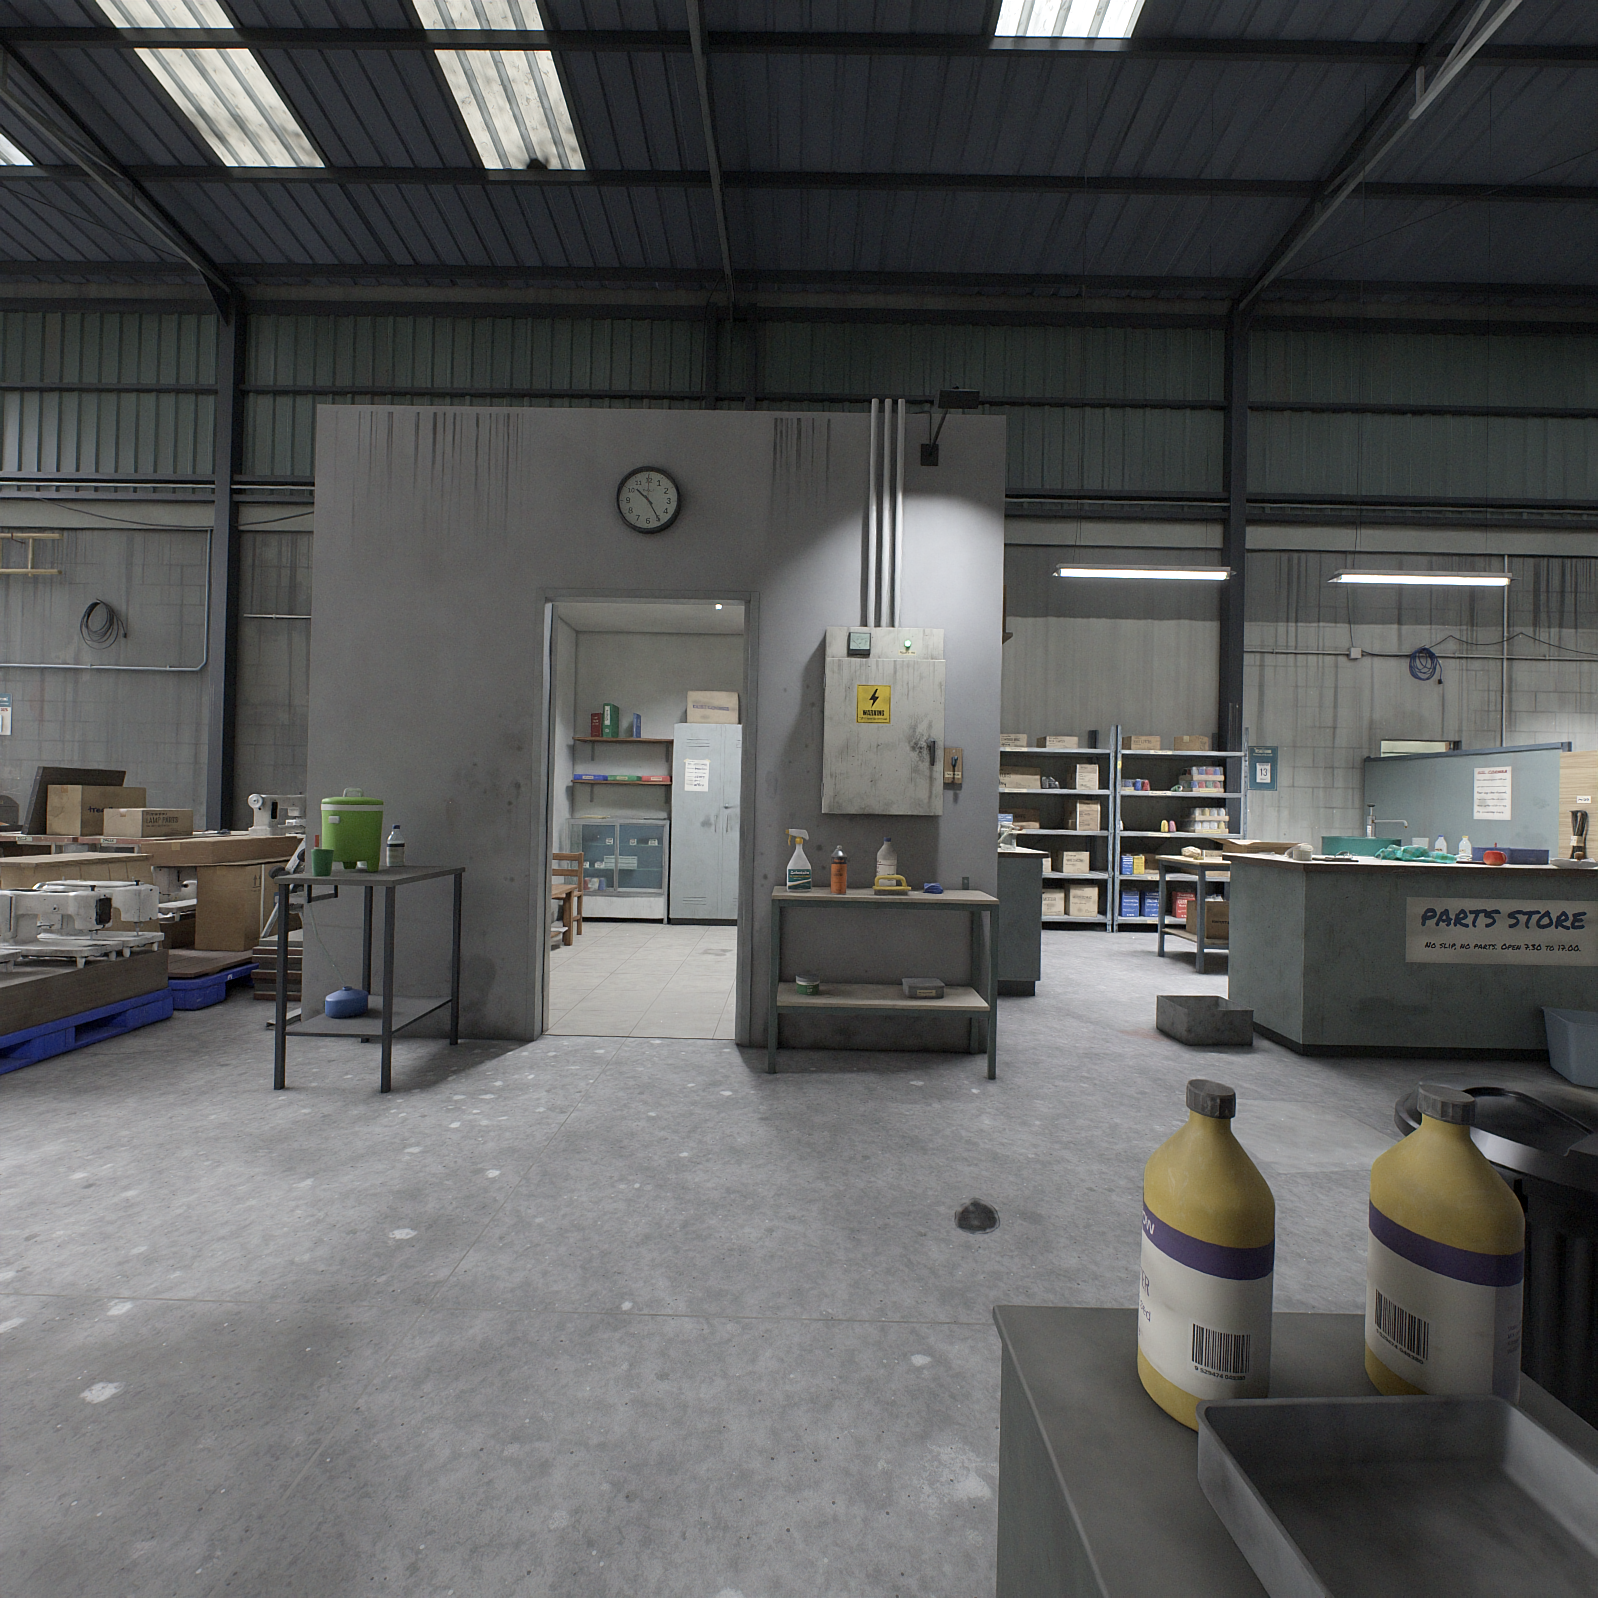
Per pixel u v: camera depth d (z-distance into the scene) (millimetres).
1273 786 6858
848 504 3186
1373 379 6873
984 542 3180
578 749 6691
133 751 6959
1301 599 6870
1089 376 6877
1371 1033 3182
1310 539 6838
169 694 6960
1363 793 6854
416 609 3200
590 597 3189
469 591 3199
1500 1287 481
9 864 3375
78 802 4898
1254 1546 398
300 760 6945
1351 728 6859
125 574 6971
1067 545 6887
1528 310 6868
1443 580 4907
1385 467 6852
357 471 3206
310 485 6936
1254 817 6861
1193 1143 516
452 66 5064
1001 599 3178
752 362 6855
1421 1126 530
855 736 3012
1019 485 6896
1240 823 6714
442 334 6954
